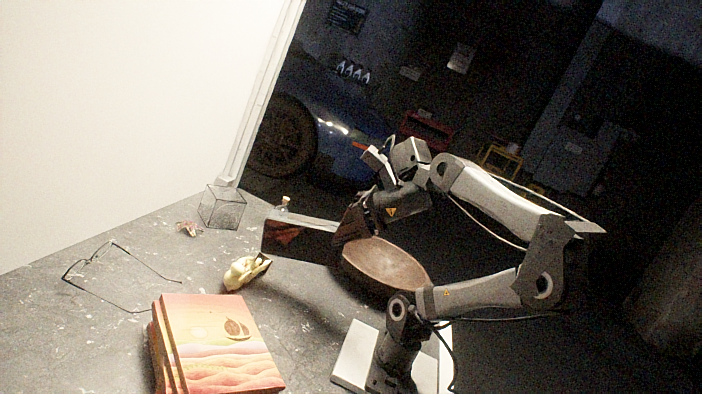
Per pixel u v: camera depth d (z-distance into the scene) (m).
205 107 1.002
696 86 6.160
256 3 1.005
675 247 4.037
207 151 1.115
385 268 1.178
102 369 0.573
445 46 6.650
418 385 0.792
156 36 0.733
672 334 3.828
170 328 0.607
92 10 0.586
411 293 0.764
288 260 1.045
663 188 6.528
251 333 0.665
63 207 0.707
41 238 0.691
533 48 6.437
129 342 0.632
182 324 0.621
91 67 0.630
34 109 0.571
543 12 6.310
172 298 0.662
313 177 4.228
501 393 2.210
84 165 0.709
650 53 6.176
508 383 2.322
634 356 3.426
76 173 0.700
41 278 0.672
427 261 3.453
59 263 0.718
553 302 0.560
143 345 0.638
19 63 0.521
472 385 2.170
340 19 6.836
